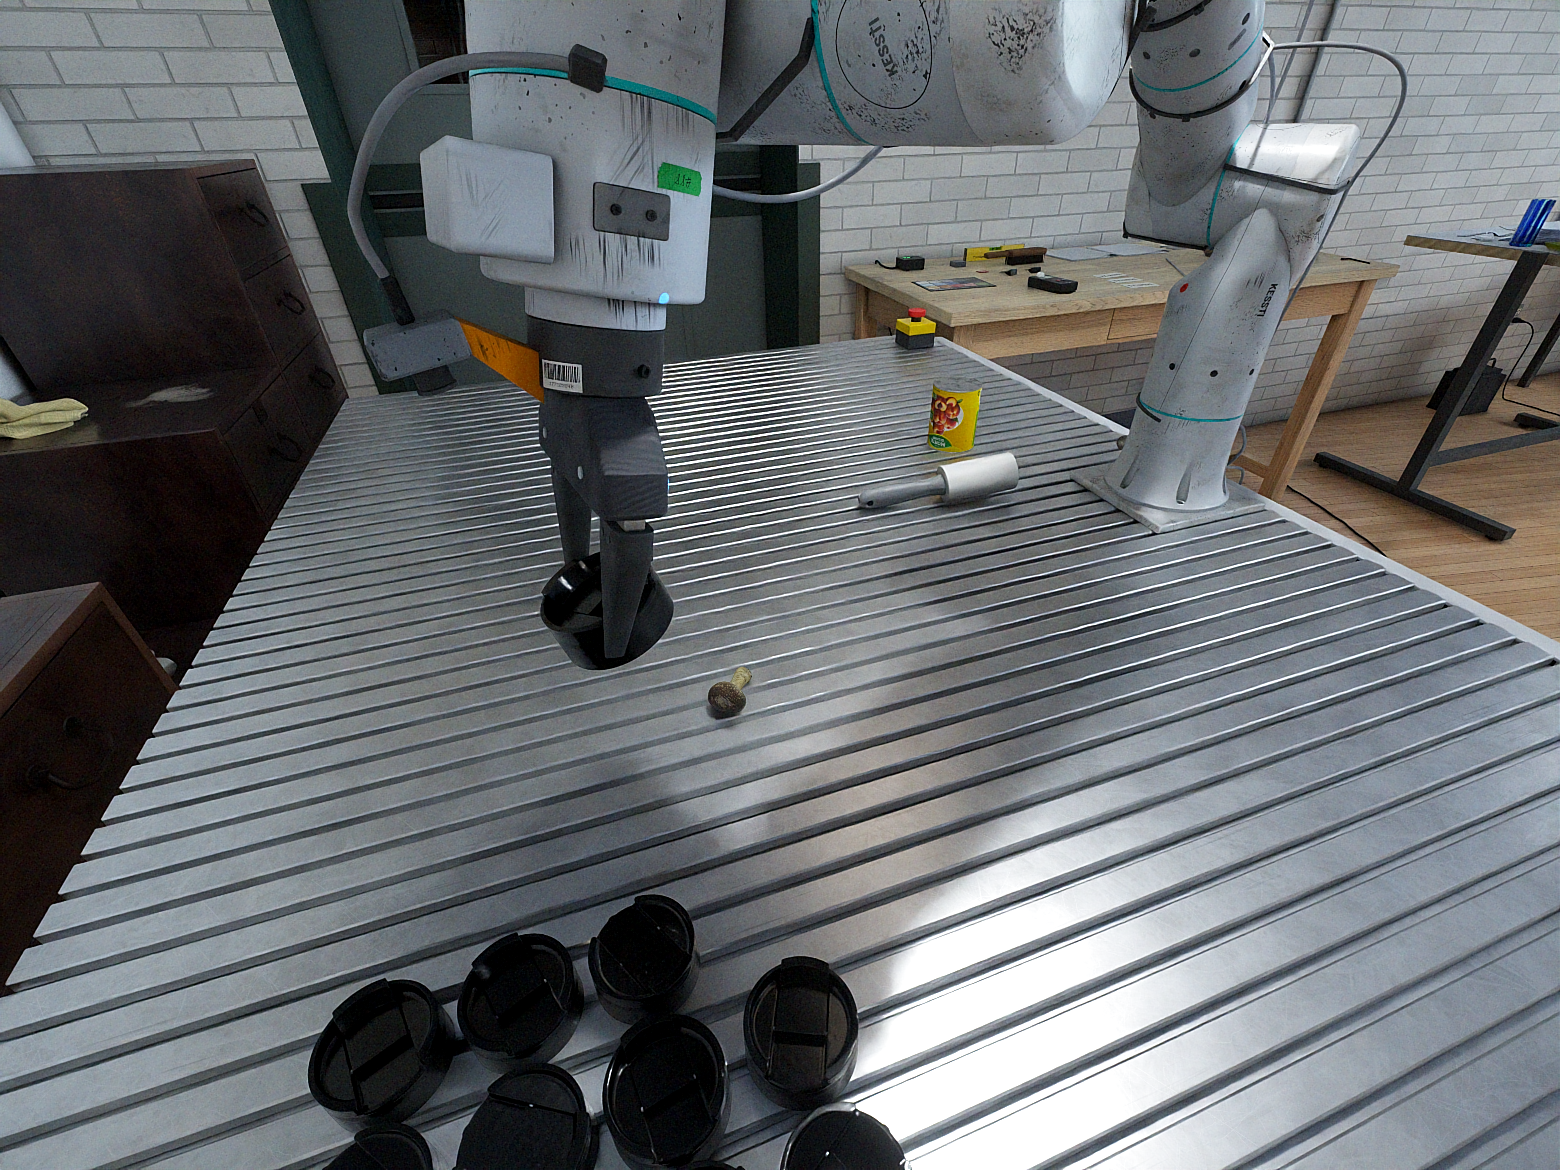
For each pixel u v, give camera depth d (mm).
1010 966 449
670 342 2673
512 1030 391
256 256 1540
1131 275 2079
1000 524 904
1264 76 2442
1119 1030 406
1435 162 2891
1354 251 3010
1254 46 594
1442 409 2534
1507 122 2900
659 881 499
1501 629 706
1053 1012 425
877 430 1180
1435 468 2968
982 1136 365
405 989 408
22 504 1177
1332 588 785
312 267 1860
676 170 266
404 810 555
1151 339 2910
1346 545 851
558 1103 360
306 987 437
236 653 711
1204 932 453
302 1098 389
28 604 824
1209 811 530
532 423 1237
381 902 481
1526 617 2103
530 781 566
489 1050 375
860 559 839
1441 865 489
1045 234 2497
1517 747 577
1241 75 610
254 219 1510
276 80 1645
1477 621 726
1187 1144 360
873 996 424
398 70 2004
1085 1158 366
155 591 1321
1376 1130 364
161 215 1335
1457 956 438
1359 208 2892
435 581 816
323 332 1948
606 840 519
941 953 445
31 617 802
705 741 599
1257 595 763
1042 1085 393
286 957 462
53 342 1384
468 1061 398
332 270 1878
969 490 930
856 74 266
